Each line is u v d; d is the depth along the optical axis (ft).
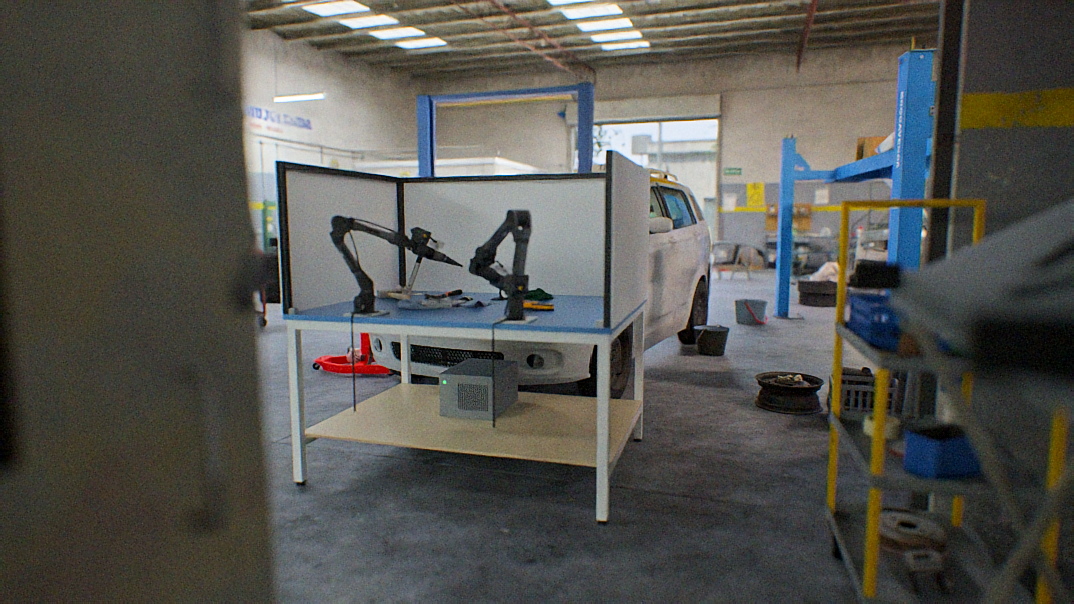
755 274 49.892
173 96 2.415
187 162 2.481
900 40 51.278
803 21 44.392
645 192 10.632
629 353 14.698
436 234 12.401
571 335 8.204
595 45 49.033
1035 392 2.119
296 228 9.594
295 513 8.735
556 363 12.596
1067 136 7.105
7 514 1.959
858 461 6.096
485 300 11.001
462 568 7.331
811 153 54.228
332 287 10.509
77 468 2.146
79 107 2.104
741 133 55.828
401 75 60.357
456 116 64.186
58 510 2.095
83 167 2.124
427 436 9.538
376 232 9.121
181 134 2.452
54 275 2.055
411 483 9.740
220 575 2.706
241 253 2.738
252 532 2.858
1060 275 2.517
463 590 6.890
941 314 3.255
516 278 8.448
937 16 44.189
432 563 7.440
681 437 11.817
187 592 2.560
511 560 7.503
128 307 2.286
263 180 44.120
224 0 2.607
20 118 1.948
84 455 2.165
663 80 57.439
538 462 10.589
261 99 43.772
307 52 47.963
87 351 2.160
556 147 61.246
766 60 54.567
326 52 50.020
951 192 7.513
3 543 1.952
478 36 47.272
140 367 2.337
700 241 20.357
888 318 6.281
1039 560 4.174
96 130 2.158
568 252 11.709
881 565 6.472
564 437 9.482
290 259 9.485
